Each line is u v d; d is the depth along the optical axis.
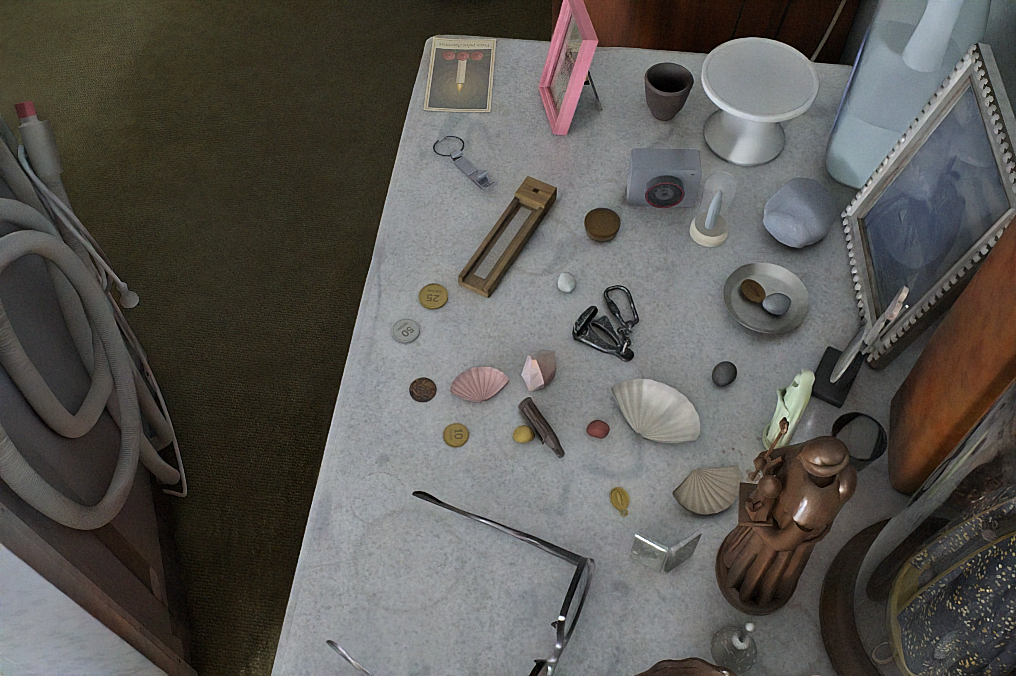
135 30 2.215
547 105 0.921
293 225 1.893
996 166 0.642
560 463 0.724
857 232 0.822
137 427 1.171
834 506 0.533
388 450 0.731
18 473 0.829
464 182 0.876
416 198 0.866
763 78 0.839
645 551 0.660
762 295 0.797
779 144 0.885
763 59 0.853
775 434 0.711
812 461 0.517
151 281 1.823
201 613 1.478
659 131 0.908
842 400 0.741
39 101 2.092
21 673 1.057
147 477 1.412
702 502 0.703
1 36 2.212
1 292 0.990
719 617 0.660
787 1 1.327
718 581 0.670
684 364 0.770
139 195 1.940
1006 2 0.858
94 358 1.178
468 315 0.797
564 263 0.825
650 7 1.365
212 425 1.655
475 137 0.906
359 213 1.907
